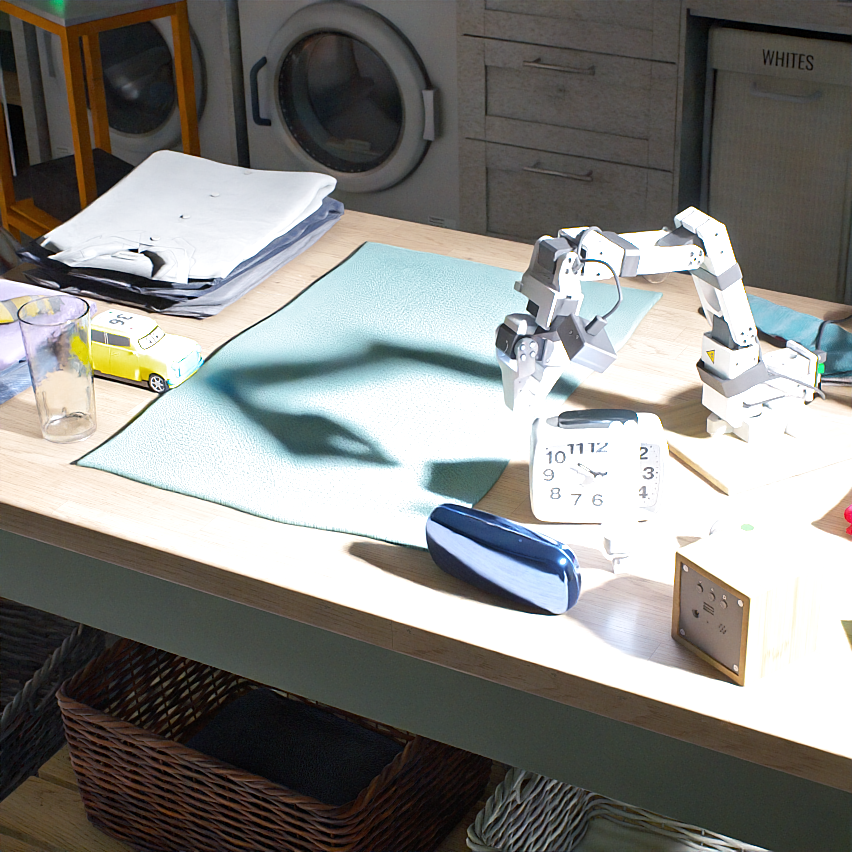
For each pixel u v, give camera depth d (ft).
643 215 13.080
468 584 5.351
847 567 5.383
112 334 6.467
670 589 5.303
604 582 5.343
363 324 6.902
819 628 5.114
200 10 14.317
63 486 5.909
